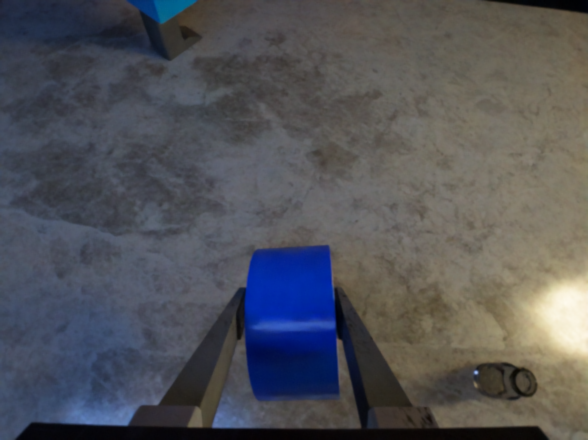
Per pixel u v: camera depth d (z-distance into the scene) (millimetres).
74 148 455
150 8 428
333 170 463
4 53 515
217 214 429
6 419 328
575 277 422
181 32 527
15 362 349
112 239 408
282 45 552
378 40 570
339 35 569
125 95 494
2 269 386
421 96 526
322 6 596
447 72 550
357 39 568
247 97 505
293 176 456
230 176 451
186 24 559
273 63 535
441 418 352
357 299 396
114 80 504
